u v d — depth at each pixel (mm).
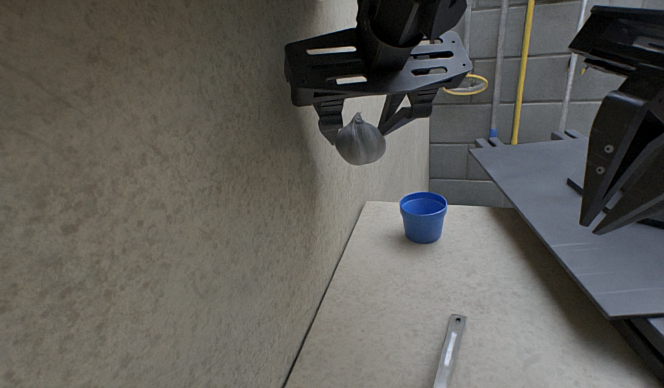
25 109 135
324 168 438
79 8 152
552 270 437
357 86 285
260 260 302
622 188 468
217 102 239
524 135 1868
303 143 375
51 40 142
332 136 363
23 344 138
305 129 378
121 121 172
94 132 160
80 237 156
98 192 163
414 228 495
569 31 1610
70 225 152
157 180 194
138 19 178
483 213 556
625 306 325
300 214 375
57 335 149
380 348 368
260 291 304
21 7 133
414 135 1326
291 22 336
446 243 502
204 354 238
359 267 478
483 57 1749
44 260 143
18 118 133
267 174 306
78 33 152
